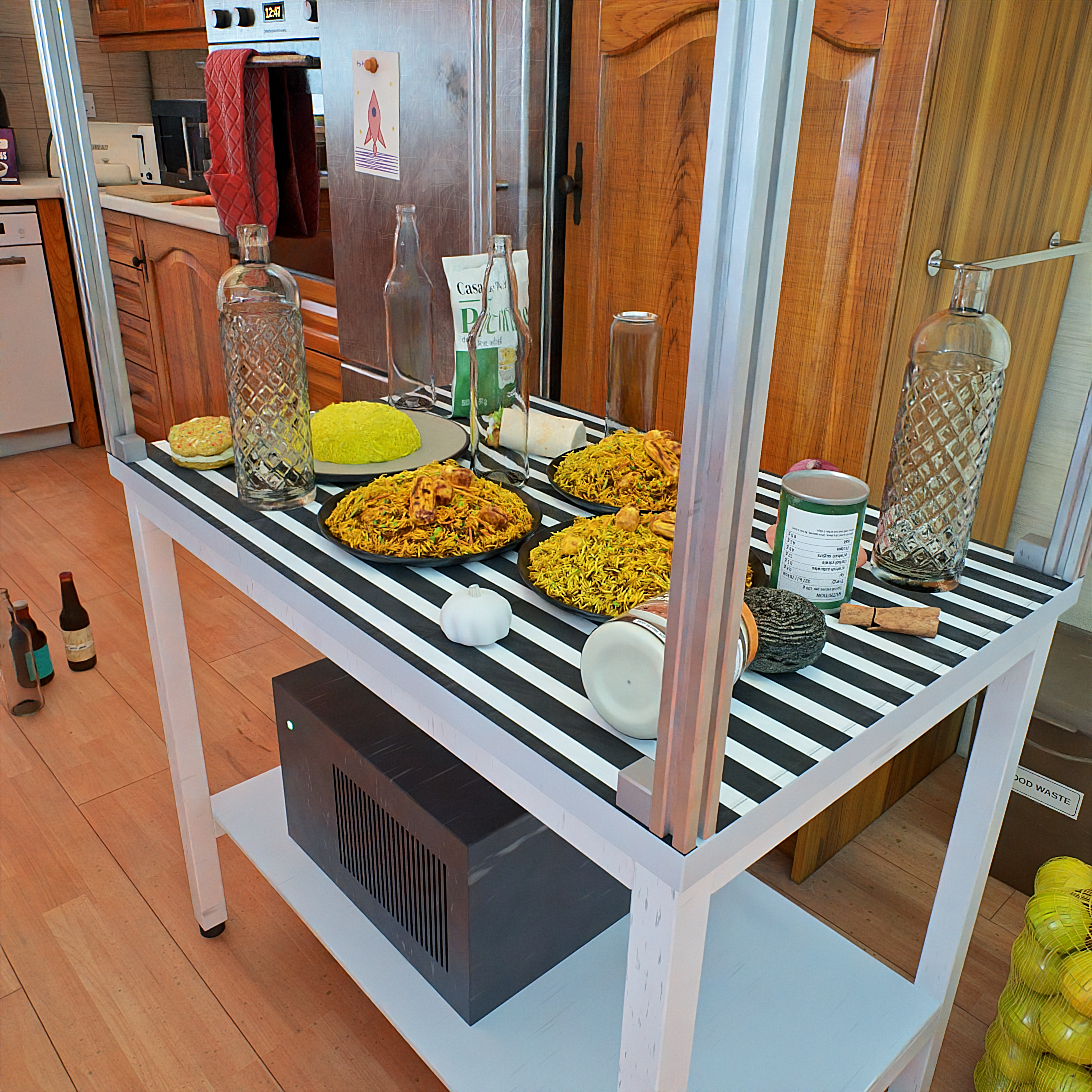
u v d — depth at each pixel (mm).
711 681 535
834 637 827
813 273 1303
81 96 1038
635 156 1469
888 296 1232
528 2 1453
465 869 1019
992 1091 1229
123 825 1738
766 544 1001
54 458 3465
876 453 1338
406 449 1191
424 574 916
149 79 3868
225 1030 1362
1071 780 1515
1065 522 924
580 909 1189
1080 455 898
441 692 744
